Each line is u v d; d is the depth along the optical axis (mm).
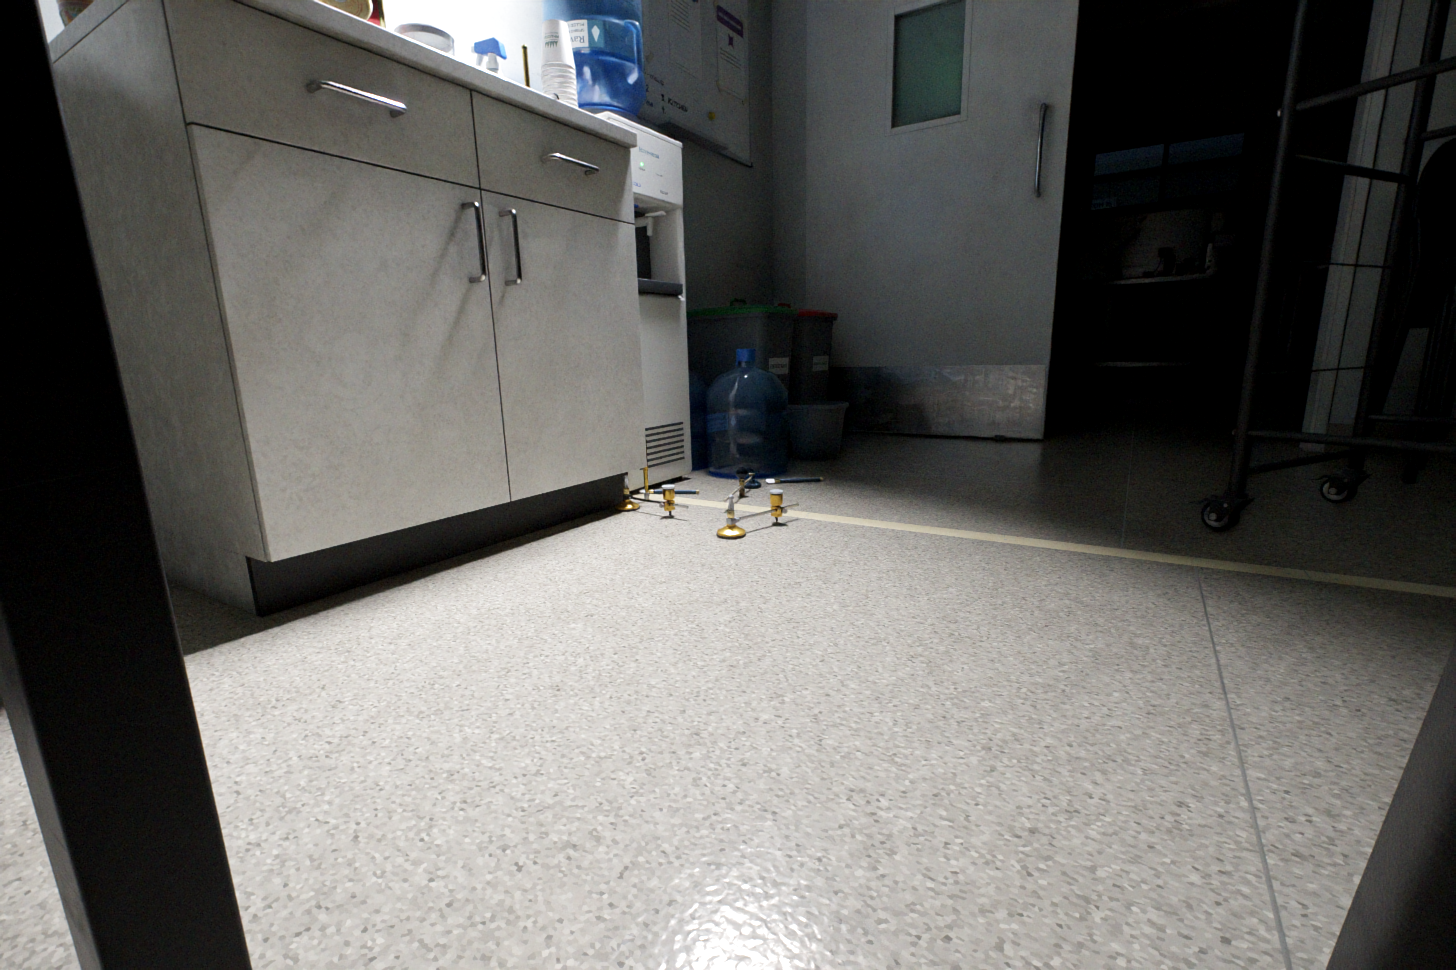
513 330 1305
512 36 1821
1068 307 6260
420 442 1157
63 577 228
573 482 1487
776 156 3088
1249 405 1276
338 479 1043
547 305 1373
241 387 918
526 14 1854
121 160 974
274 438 960
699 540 1388
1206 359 5545
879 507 1634
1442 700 143
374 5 1043
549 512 1525
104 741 242
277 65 918
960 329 2744
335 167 995
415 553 1244
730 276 2885
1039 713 705
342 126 998
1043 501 1651
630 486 1822
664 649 881
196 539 1108
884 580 1120
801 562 1227
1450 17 1914
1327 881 478
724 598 1058
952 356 2782
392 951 441
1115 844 518
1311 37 1138
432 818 568
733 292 2919
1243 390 1282
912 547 1301
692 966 425
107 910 247
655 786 602
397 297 1097
